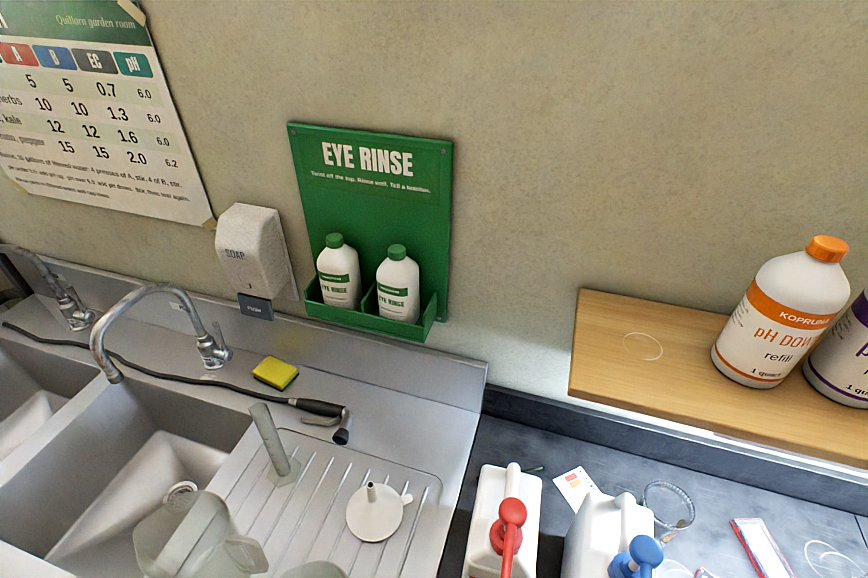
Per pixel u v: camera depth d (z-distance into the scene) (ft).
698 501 3.048
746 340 1.951
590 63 1.918
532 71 2.008
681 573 2.718
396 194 2.586
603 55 1.885
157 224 3.534
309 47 2.264
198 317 3.676
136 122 2.911
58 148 3.311
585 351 2.234
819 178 1.913
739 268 2.266
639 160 2.098
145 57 2.581
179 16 2.383
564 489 3.114
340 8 2.101
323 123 2.507
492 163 2.337
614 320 2.402
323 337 3.638
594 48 1.880
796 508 3.007
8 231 4.328
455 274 2.883
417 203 2.580
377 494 2.907
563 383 3.191
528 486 2.458
